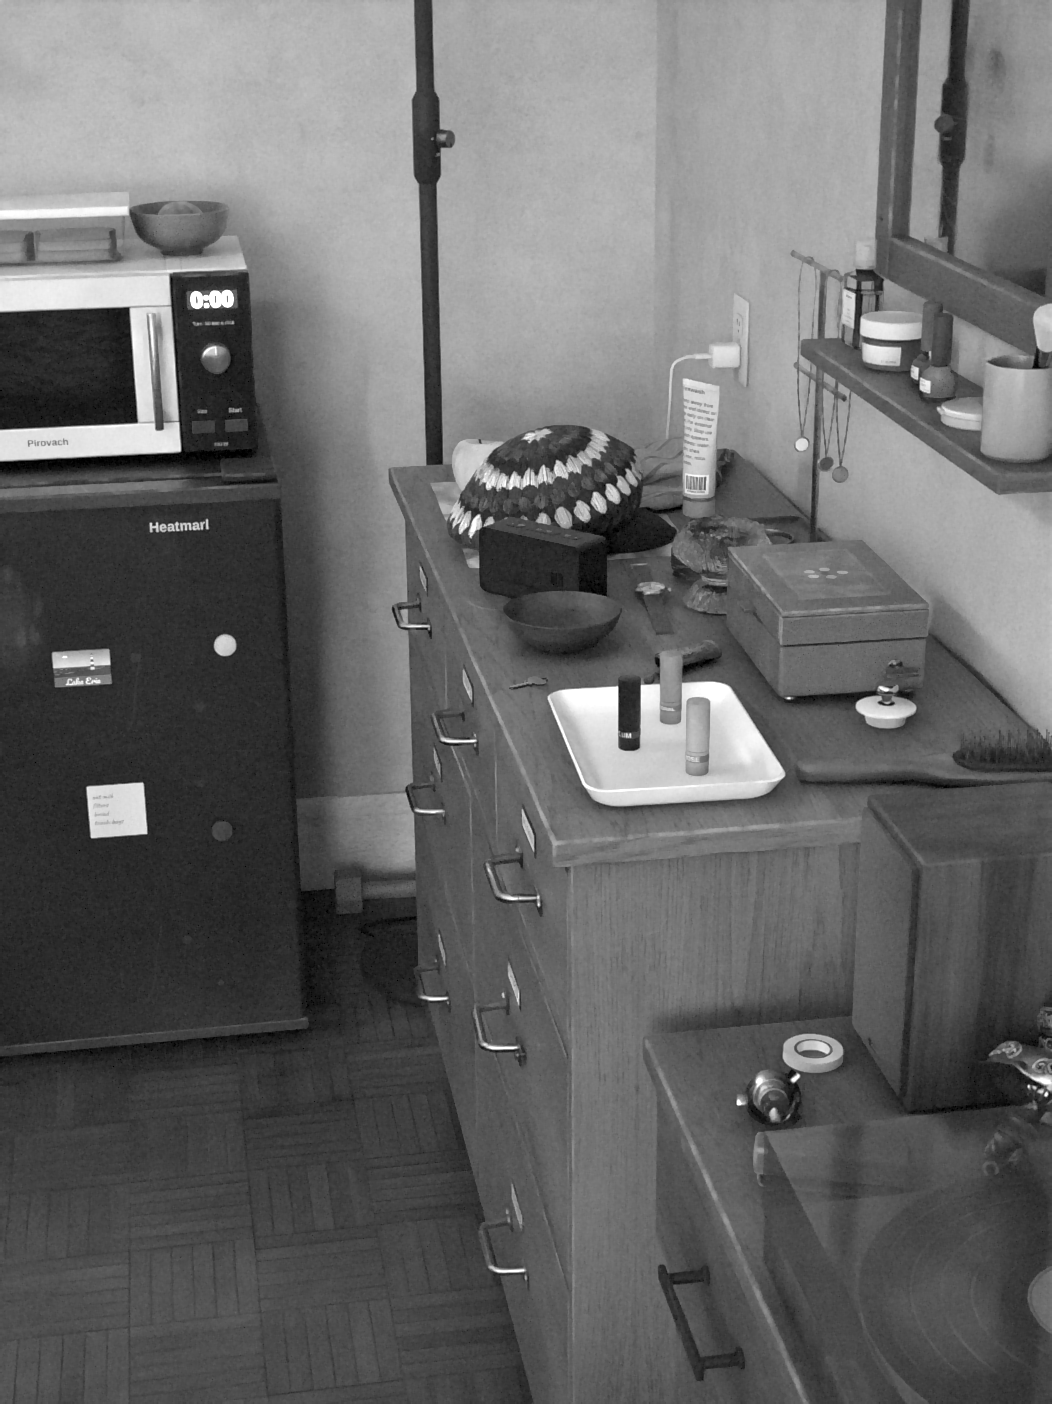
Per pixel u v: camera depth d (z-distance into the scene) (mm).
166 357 2889
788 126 2612
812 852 1785
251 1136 2915
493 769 2168
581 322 3381
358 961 3383
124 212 2909
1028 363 1799
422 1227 2715
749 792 1789
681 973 1804
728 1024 1829
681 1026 1822
